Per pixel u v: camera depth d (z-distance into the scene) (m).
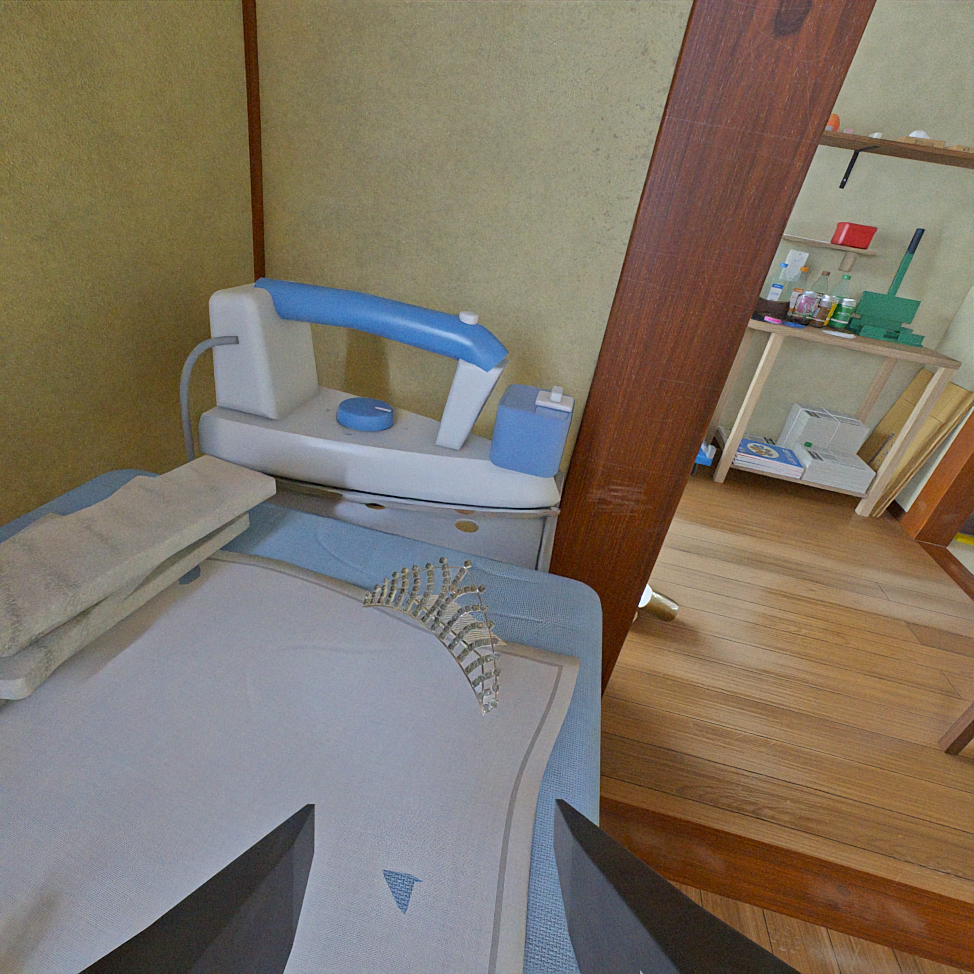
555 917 0.177
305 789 0.199
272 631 0.259
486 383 0.381
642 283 0.509
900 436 2.238
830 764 1.204
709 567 1.824
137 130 0.397
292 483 0.401
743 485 2.467
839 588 1.843
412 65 0.472
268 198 0.545
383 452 0.394
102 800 0.183
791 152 0.444
